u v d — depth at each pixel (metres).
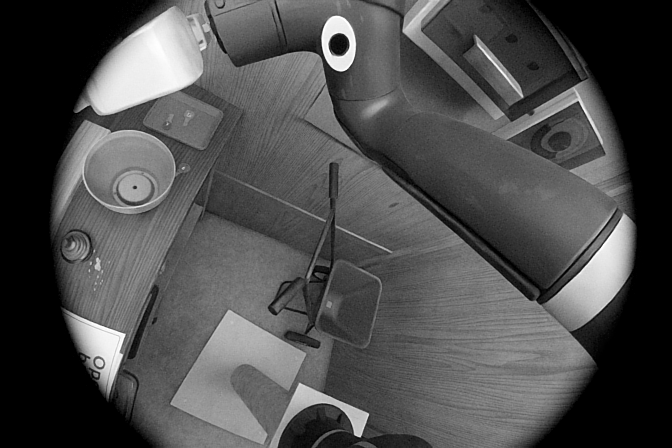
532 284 0.161
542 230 0.146
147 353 1.069
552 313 0.158
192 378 1.128
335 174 0.729
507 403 0.667
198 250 1.331
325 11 0.191
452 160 0.195
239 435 1.157
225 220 1.455
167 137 0.570
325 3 0.187
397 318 1.209
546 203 0.147
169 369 1.097
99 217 0.452
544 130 0.501
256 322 1.382
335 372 1.439
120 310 0.431
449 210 0.210
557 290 0.144
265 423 0.701
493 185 0.171
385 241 1.293
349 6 0.192
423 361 0.987
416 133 0.226
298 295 1.556
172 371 1.101
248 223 1.441
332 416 0.606
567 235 0.136
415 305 1.148
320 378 1.472
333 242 0.991
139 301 0.454
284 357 1.391
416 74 0.510
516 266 0.171
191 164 0.585
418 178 0.220
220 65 0.585
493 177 0.172
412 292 1.196
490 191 0.171
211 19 0.191
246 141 0.824
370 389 1.158
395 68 0.255
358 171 0.850
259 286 1.449
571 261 0.133
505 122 0.559
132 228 0.482
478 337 0.840
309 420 0.575
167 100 0.588
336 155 0.802
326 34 0.204
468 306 0.924
